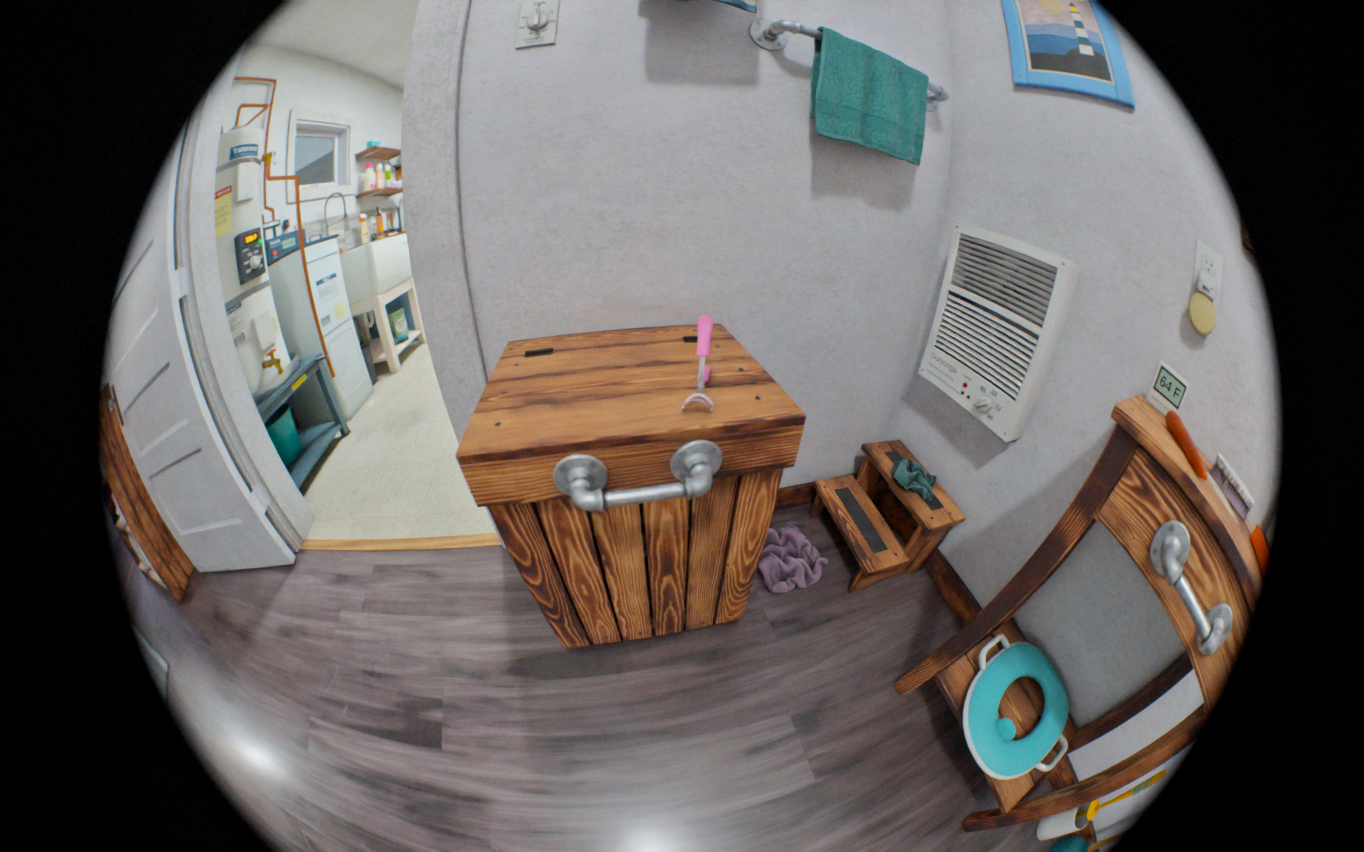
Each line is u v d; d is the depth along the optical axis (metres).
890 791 0.416
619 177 0.530
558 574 0.547
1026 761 0.258
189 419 0.293
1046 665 0.409
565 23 0.321
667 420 0.431
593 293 0.642
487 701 0.576
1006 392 0.619
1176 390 0.181
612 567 0.562
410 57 0.251
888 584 0.872
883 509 1.094
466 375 0.645
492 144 0.432
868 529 0.878
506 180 0.479
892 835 0.323
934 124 0.532
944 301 0.692
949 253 0.639
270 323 0.738
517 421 0.419
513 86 0.377
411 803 0.307
